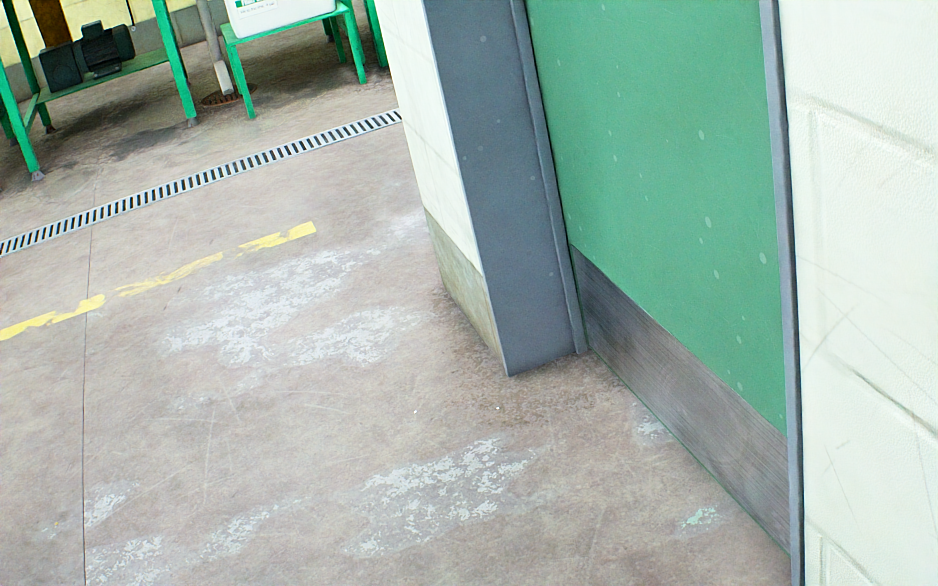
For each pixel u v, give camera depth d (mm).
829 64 598
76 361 2078
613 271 1572
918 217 566
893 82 546
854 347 681
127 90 4238
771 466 1254
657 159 1272
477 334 1952
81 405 1908
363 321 2061
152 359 2041
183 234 2629
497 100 1584
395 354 1928
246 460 1679
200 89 3989
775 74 649
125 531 1533
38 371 2060
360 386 1844
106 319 2242
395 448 1660
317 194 2727
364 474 1607
